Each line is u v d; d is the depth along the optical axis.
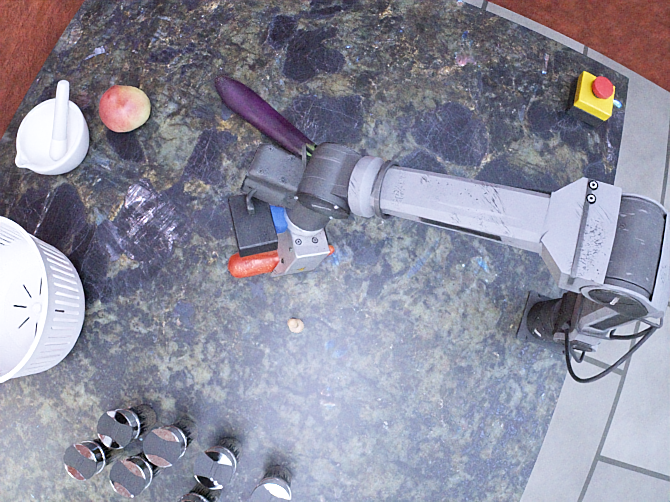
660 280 0.318
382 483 0.669
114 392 0.687
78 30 0.804
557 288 0.725
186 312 0.712
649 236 0.317
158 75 0.784
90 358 0.696
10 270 0.698
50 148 0.708
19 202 0.740
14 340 0.685
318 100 0.777
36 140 0.718
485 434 0.684
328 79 0.784
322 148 0.442
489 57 0.799
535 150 0.767
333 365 0.701
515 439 0.682
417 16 0.812
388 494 0.666
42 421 0.675
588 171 0.763
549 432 1.400
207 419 0.683
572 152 0.769
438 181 0.395
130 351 0.699
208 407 0.687
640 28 1.426
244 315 0.712
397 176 0.413
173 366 0.697
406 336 0.710
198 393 0.690
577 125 0.778
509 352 0.707
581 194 0.340
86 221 0.735
